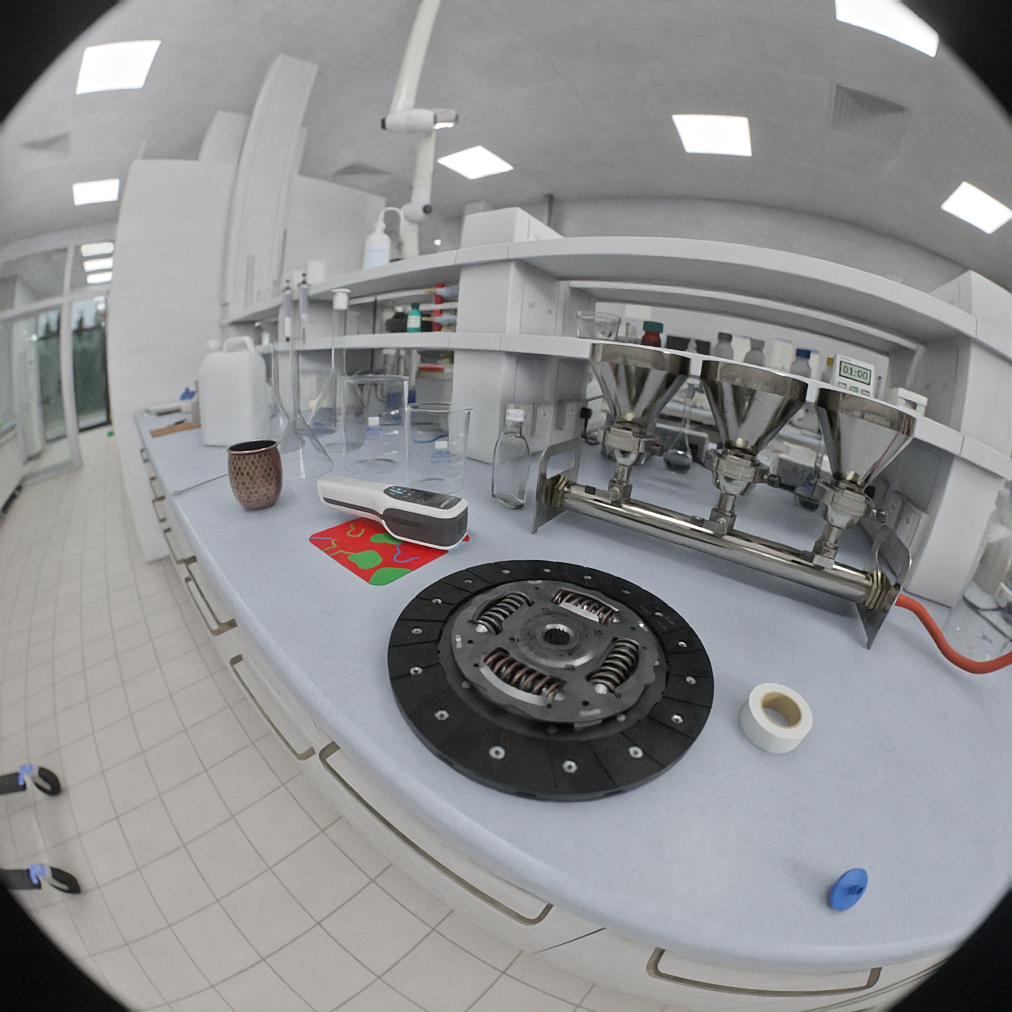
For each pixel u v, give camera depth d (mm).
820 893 89
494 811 179
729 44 774
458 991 348
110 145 879
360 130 2173
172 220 1162
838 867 101
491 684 253
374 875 621
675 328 3657
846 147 1162
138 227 1010
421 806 183
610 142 2322
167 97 798
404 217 1498
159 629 1219
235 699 1040
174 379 1555
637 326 3887
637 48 1070
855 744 190
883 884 68
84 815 351
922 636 299
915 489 443
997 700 145
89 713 686
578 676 265
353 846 687
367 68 1329
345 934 442
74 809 338
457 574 395
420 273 867
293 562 404
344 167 2853
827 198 1960
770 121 1343
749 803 170
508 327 729
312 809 759
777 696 242
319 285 1019
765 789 177
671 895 121
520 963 433
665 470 944
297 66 1064
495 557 466
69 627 973
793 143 1465
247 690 546
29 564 1178
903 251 1865
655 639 322
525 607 340
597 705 239
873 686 245
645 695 259
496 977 394
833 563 338
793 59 648
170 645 1162
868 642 303
